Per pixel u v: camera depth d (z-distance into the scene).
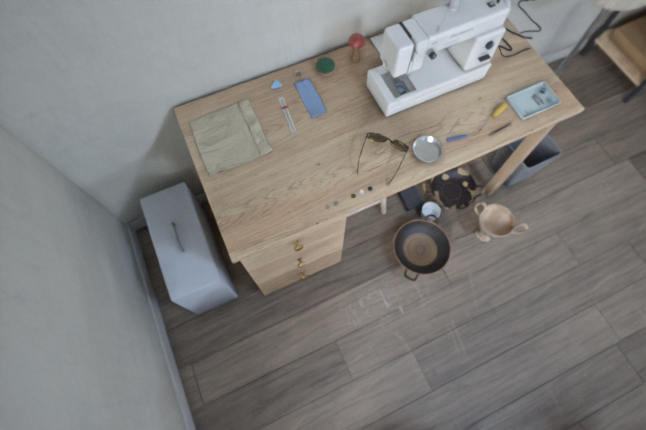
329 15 1.404
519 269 1.979
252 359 1.815
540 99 1.444
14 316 0.922
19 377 0.858
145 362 1.520
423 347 1.838
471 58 1.341
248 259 1.329
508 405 1.748
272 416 1.728
